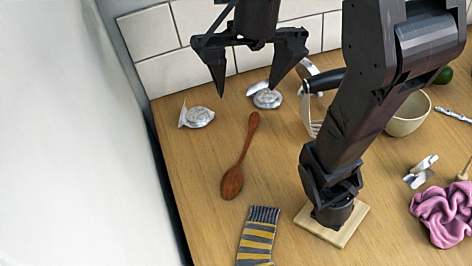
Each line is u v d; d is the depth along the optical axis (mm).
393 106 349
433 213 615
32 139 196
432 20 253
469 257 598
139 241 385
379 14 230
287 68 522
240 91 768
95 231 261
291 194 654
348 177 544
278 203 647
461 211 611
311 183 522
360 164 504
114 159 389
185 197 657
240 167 682
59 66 281
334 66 798
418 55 260
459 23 261
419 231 619
